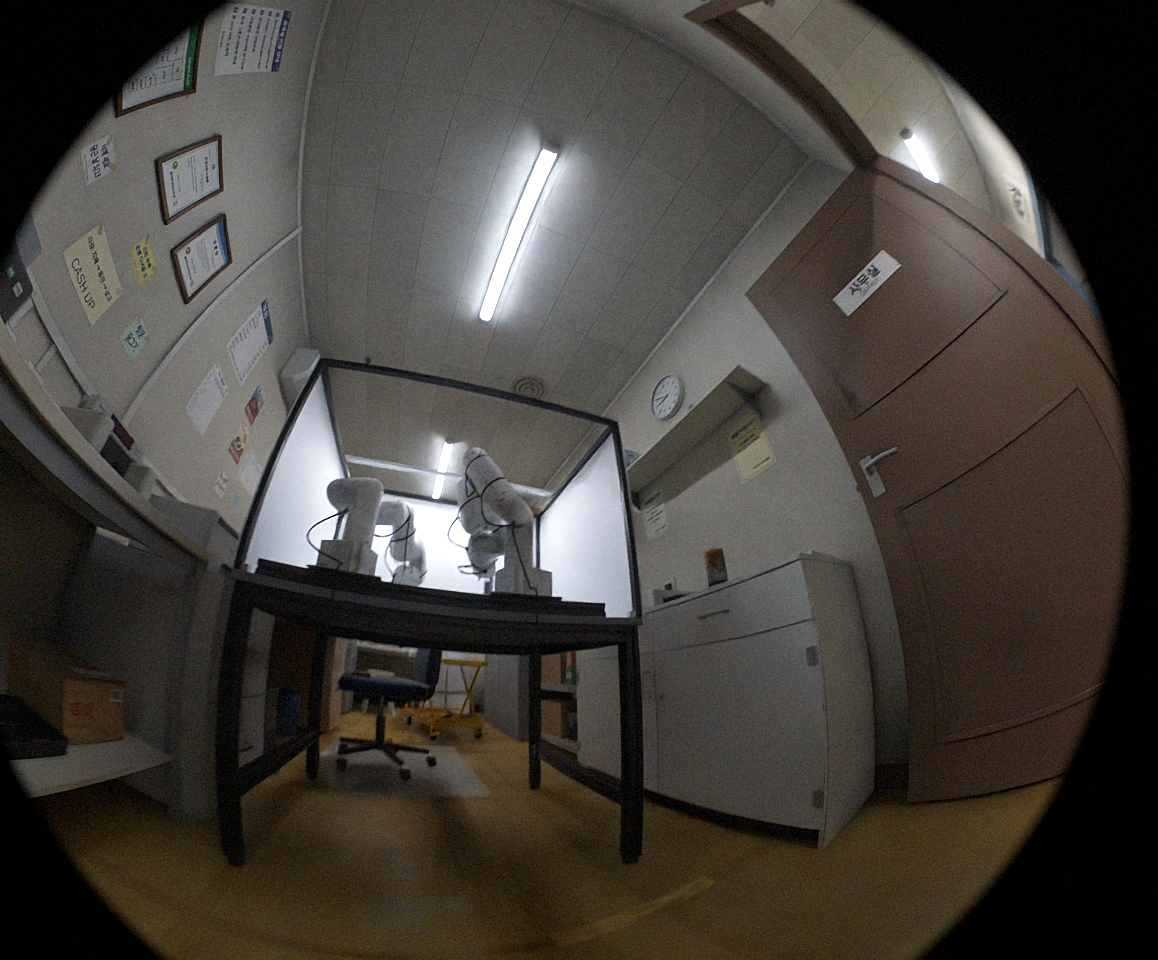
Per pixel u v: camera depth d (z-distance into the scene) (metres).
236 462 1.428
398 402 2.693
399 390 2.570
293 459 0.851
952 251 0.326
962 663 0.349
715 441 1.590
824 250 0.815
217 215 0.619
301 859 0.393
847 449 0.811
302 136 0.766
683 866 0.494
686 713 0.934
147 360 0.597
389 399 2.653
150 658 0.463
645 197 1.278
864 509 0.824
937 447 0.512
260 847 0.365
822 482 1.002
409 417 2.872
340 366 0.903
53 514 0.282
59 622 0.270
